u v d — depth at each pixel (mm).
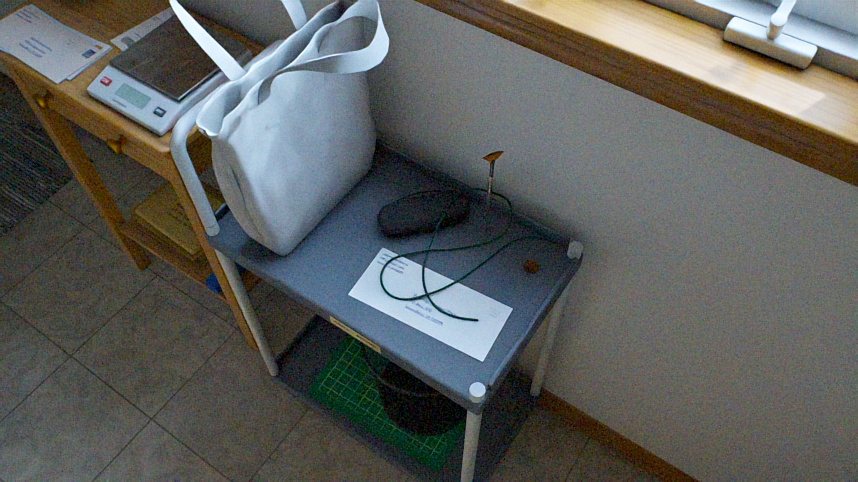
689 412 1386
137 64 1240
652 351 1313
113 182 2185
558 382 1626
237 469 1669
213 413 1749
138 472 1667
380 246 1181
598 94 957
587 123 1007
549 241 1183
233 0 1313
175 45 1268
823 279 953
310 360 1682
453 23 1023
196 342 1863
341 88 1081
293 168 1058
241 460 1681
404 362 1065
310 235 1195
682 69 807
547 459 1675
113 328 1890
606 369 1457
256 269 1168
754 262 1005
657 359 1322
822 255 926
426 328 1089
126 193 2159
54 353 1849
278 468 1669
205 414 1748
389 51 1152
